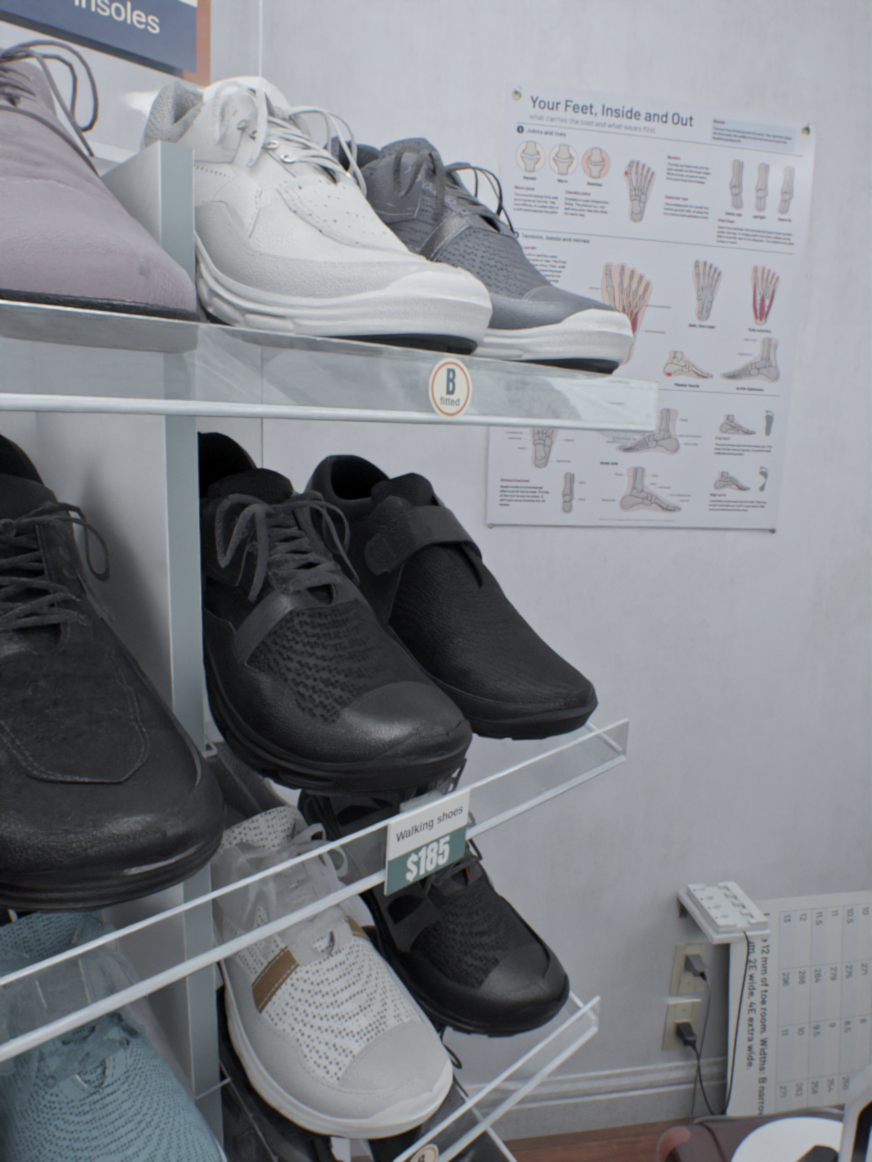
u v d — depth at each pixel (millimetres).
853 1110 526
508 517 1202
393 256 338
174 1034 452
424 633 480
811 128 1152
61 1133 346
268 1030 433
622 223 1139
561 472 1201
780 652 1329
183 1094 392
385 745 367
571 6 1070
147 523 392
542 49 1076
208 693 420
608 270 1150
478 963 507
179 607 387
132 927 274
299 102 1044
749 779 1372
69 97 1000
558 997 501
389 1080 417
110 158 519
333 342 335
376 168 479
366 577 524
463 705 460
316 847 485
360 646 412
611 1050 1451
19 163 270
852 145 1169
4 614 315
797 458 1261
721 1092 1496
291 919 325
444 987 499
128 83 1008
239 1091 507
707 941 1427
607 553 1244
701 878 1400
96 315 240
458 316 337
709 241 1164
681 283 1170
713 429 1224
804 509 1281
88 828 269
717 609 1294
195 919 423
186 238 357
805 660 1340
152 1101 373
